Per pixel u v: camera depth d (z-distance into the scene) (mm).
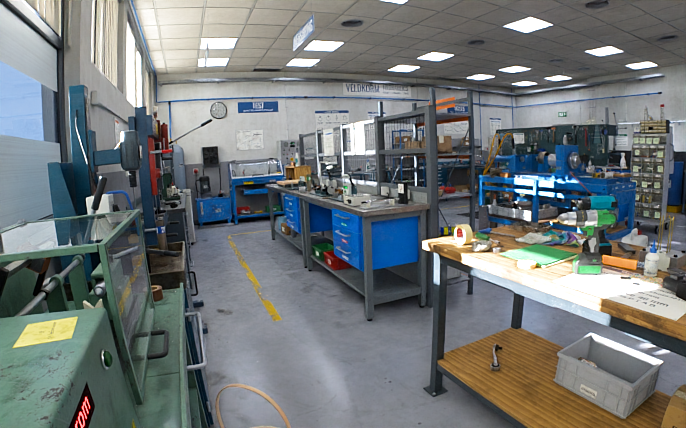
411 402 1838
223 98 7494
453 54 6877
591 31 4814
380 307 3142
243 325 2879
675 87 6292
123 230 663
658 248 1207
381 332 2684
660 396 1247
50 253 468
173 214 3413
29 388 273
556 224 4270
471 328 2623
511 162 4657
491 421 1601
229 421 1714
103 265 505
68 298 1315
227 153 7758
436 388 1894
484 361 1797
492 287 3394
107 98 2616
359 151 4006
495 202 5051
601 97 8072
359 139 3974
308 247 4194
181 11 3989
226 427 1664
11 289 683
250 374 2172
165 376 757
